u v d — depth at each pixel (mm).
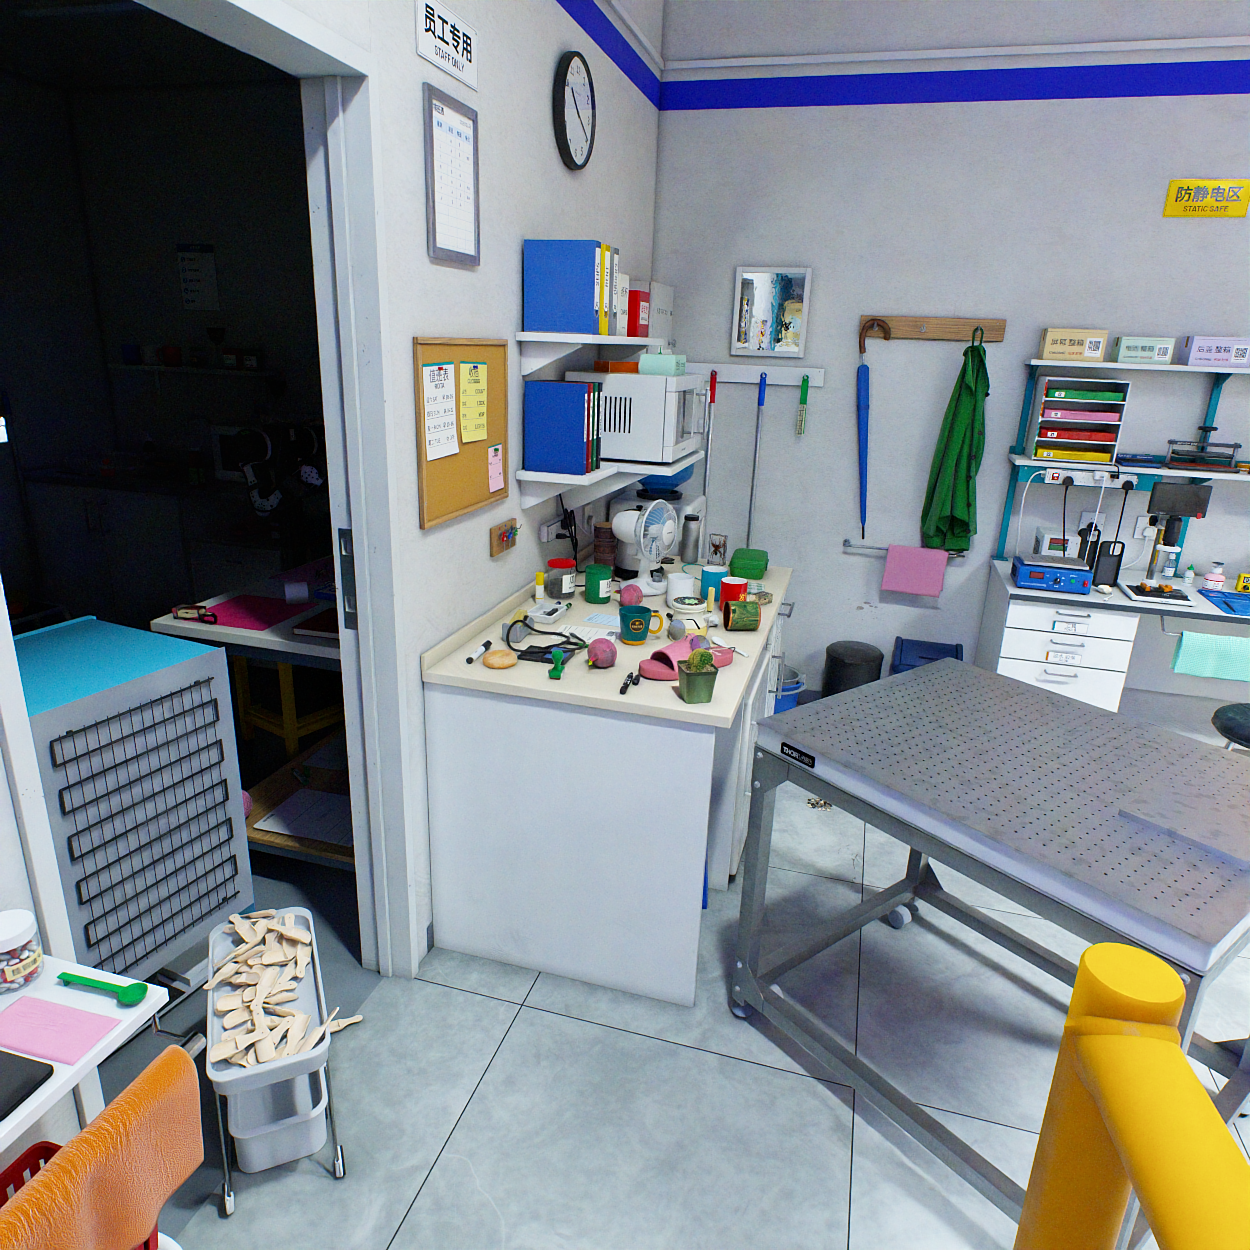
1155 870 1386
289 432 3027
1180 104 2957
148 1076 972
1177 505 2918
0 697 1023
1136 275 3135
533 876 2154
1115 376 3246
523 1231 1586
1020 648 3090
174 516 3917
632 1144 1766
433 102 1792
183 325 4288
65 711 1689
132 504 3963
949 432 3377
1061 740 1843
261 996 1628
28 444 4125
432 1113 1818
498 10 2031
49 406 4206
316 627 2265
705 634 2319
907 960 2332
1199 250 3062
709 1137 1789
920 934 2439
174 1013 2054
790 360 3549
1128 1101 659
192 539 4008
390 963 2187
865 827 2974
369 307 1692
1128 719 1965
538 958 2227
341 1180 1667
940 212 3247
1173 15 2893
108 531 4033
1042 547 3283
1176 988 714
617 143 2974
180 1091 996
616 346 3034
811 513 3707
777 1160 1744
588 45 2606
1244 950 2427
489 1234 1578
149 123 4024
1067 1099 765
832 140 3276
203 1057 1934
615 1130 1796
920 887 2468
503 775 2090
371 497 1815
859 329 3443
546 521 2754
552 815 2084
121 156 4112
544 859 2129
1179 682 3451
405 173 1737
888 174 3258
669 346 3504
